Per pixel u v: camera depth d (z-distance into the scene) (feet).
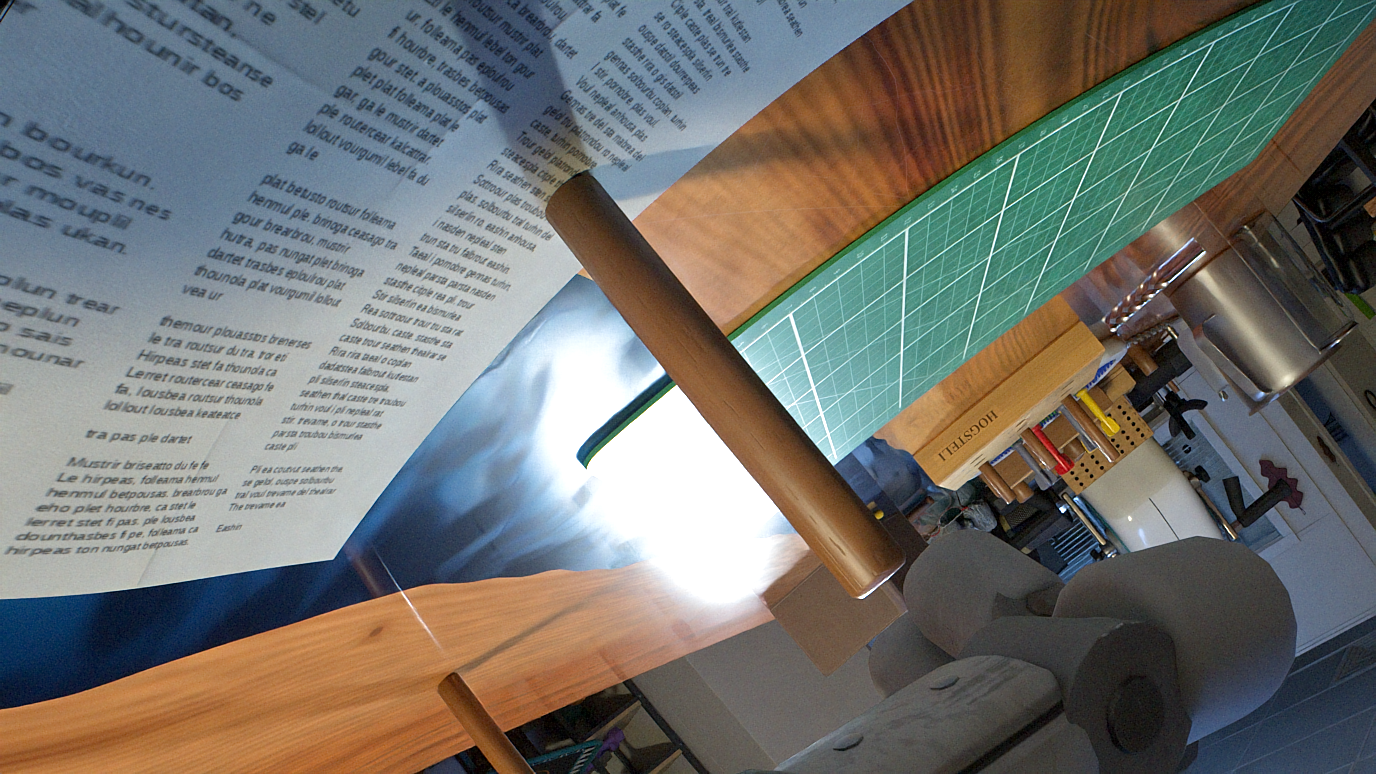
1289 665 0.277
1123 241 1.927
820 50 0.566
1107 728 0.230
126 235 0.246
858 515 0.536
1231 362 3.367
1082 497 6.395
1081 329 2.577
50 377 0.263
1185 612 0.245
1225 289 3.375
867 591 0.542
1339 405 22.206
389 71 0.289
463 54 0.319
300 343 0.400
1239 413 16.838
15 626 0.338
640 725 12.876
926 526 5.246
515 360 0.649
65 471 0.298
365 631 0.810
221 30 0.218
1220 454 17.417
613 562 1.350
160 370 0.306
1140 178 1.515
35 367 0.256
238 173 0.264
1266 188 2.625
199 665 0.541
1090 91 0.987
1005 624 0.256
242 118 0.246
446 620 0.984
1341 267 11.952
